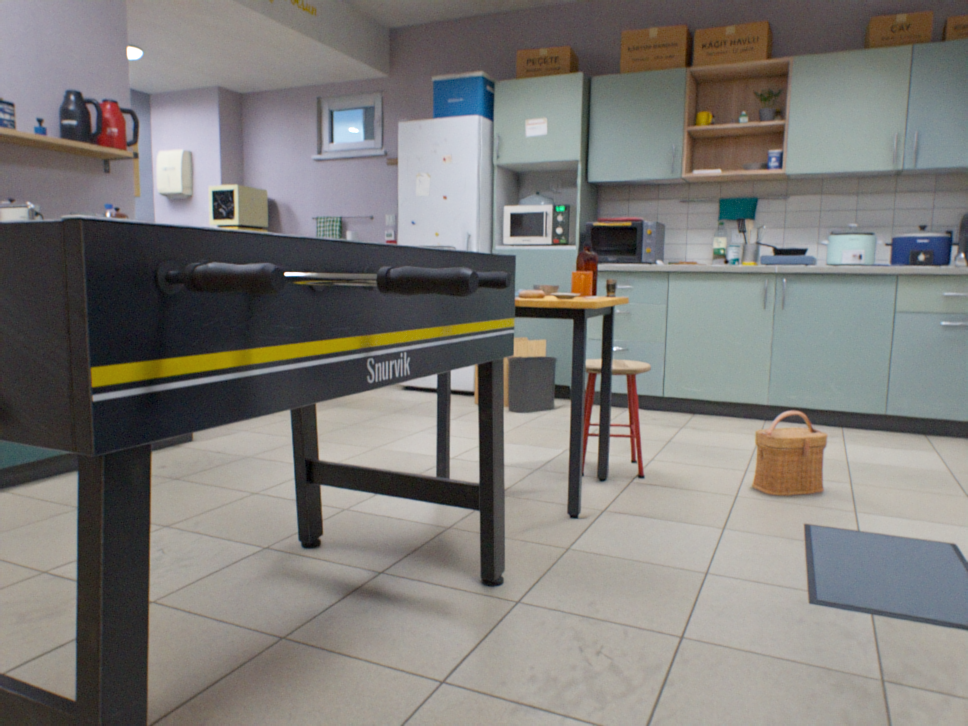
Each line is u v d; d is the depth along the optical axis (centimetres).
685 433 386.7
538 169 506.7
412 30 551.4
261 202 607.1
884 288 388.7
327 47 494.8
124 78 353.1
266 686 143.5
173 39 483.1
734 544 225.0
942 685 147.8
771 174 435.9
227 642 160.3
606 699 141.0
